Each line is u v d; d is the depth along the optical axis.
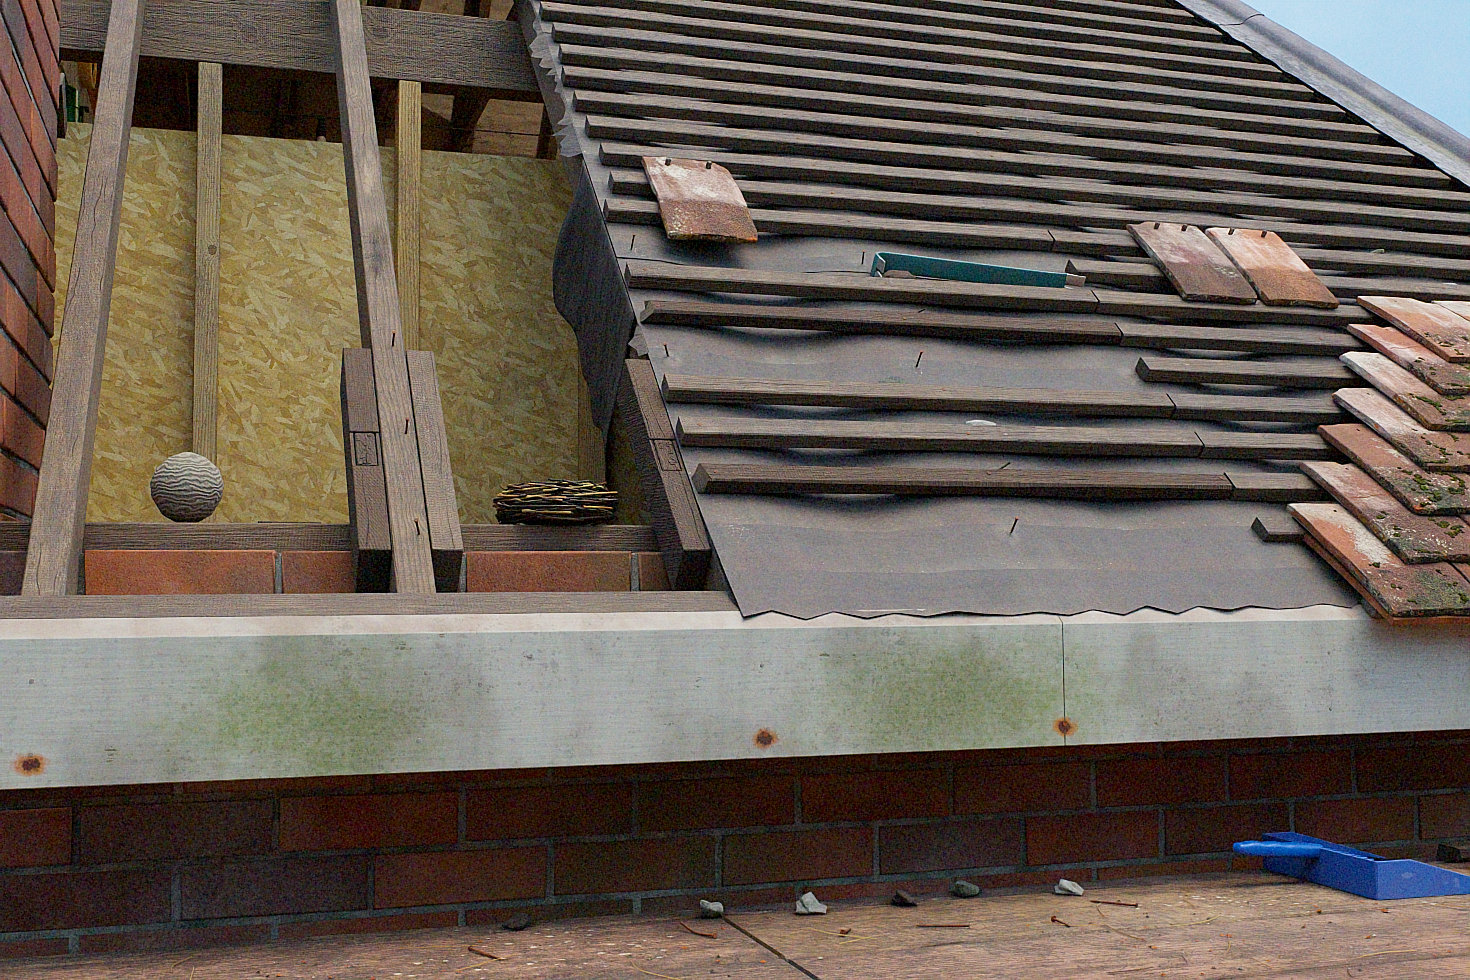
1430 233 3.306
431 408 2.105
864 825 2.144
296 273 3.299
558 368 3.458
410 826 1.954
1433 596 2.123
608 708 1.809
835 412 2.326
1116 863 2.259
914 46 3.430
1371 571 2.151
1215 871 2.303
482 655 1.768
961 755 2.190
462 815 1.979
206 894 1.877
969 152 3.053
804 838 2.111
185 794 1.881
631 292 2.440
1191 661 2.051
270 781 1.908
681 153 2.791
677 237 2.548
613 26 3.229
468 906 1.974
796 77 3.175
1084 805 2.244
